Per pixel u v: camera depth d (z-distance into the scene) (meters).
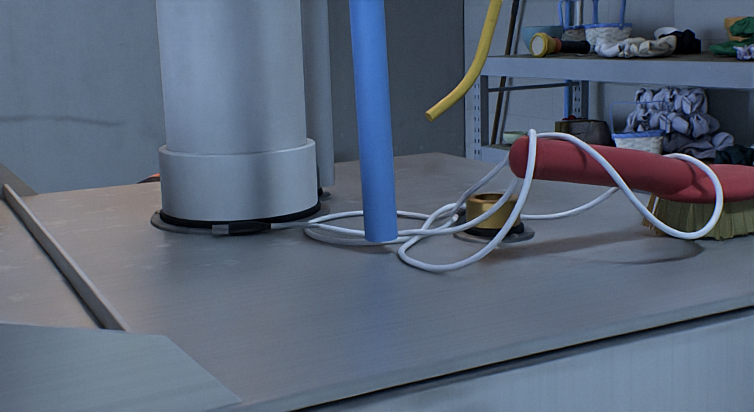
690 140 3.599
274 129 0.711
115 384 0.358
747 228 0.639
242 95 0.695
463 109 5.553
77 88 4.503
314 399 0.395
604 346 0.480
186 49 0.693
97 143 4.583
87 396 0.354
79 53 4.484
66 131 4.508
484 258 0.602
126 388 0.360
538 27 3.915
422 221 0.720
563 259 0.594
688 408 0.514
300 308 0.507
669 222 0.646
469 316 0.484
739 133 3.779
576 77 3.527
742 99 3.748
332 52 5.099
